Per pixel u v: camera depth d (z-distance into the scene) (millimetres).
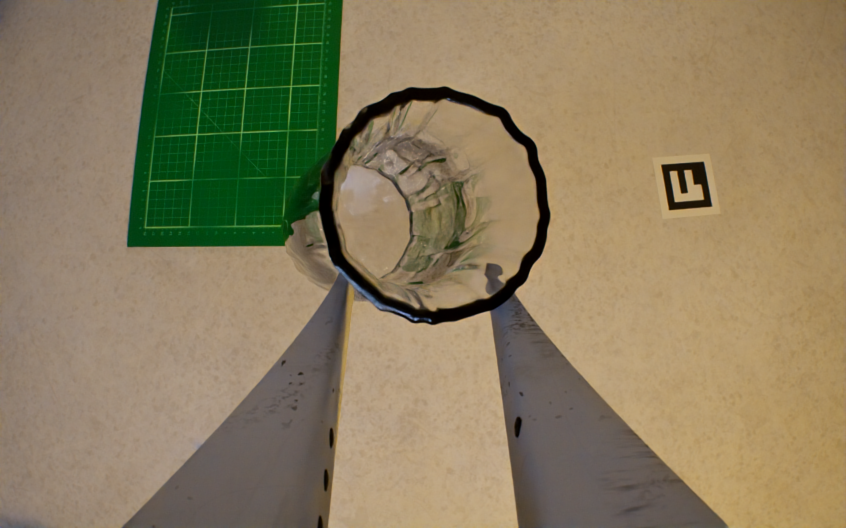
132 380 597
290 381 155
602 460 128
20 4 680
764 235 584
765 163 595
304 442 136
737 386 562
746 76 611
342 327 180
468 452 569
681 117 608
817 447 547
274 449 134
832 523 532
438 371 582
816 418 551
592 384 572
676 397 565
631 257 588
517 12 635
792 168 593
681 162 600
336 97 628
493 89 623
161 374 596
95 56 658
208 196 619
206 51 646
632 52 622
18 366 606
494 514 558
